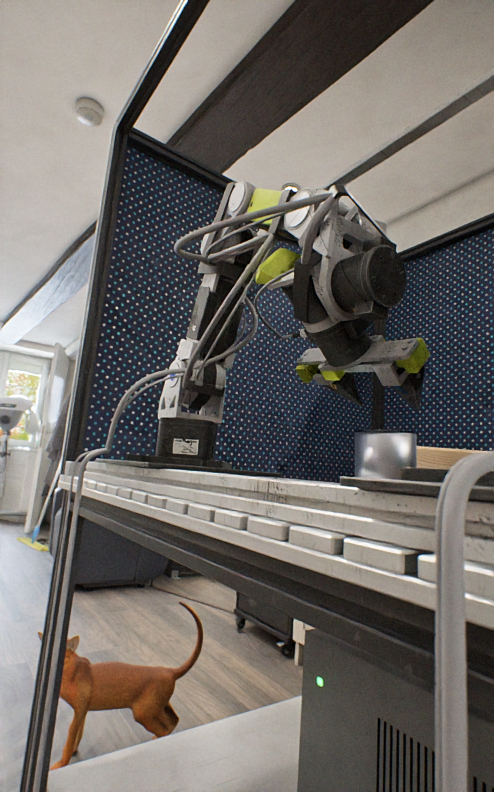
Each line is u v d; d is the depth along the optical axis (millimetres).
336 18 1257
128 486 585
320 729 667
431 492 214
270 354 1210
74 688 1159
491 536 208
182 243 450
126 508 547
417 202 2181
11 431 5088
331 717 654
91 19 1404
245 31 1403
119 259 982
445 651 140
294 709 1066
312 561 276
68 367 5535
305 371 545
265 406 1181
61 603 517
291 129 1785
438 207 2133
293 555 291
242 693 1581
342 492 281
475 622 192
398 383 452
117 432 938
